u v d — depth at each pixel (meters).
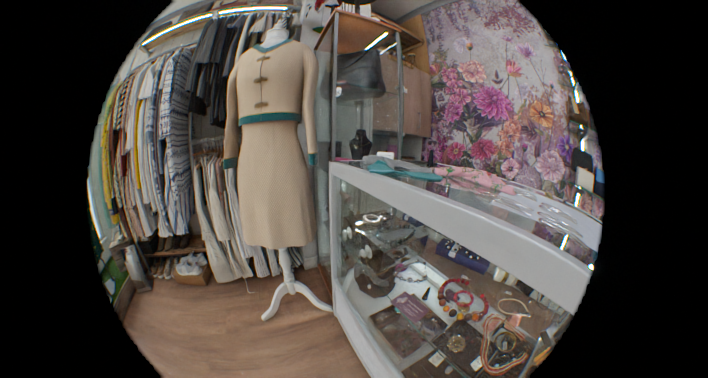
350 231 0.567
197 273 0.821
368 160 0.486
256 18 0.540
